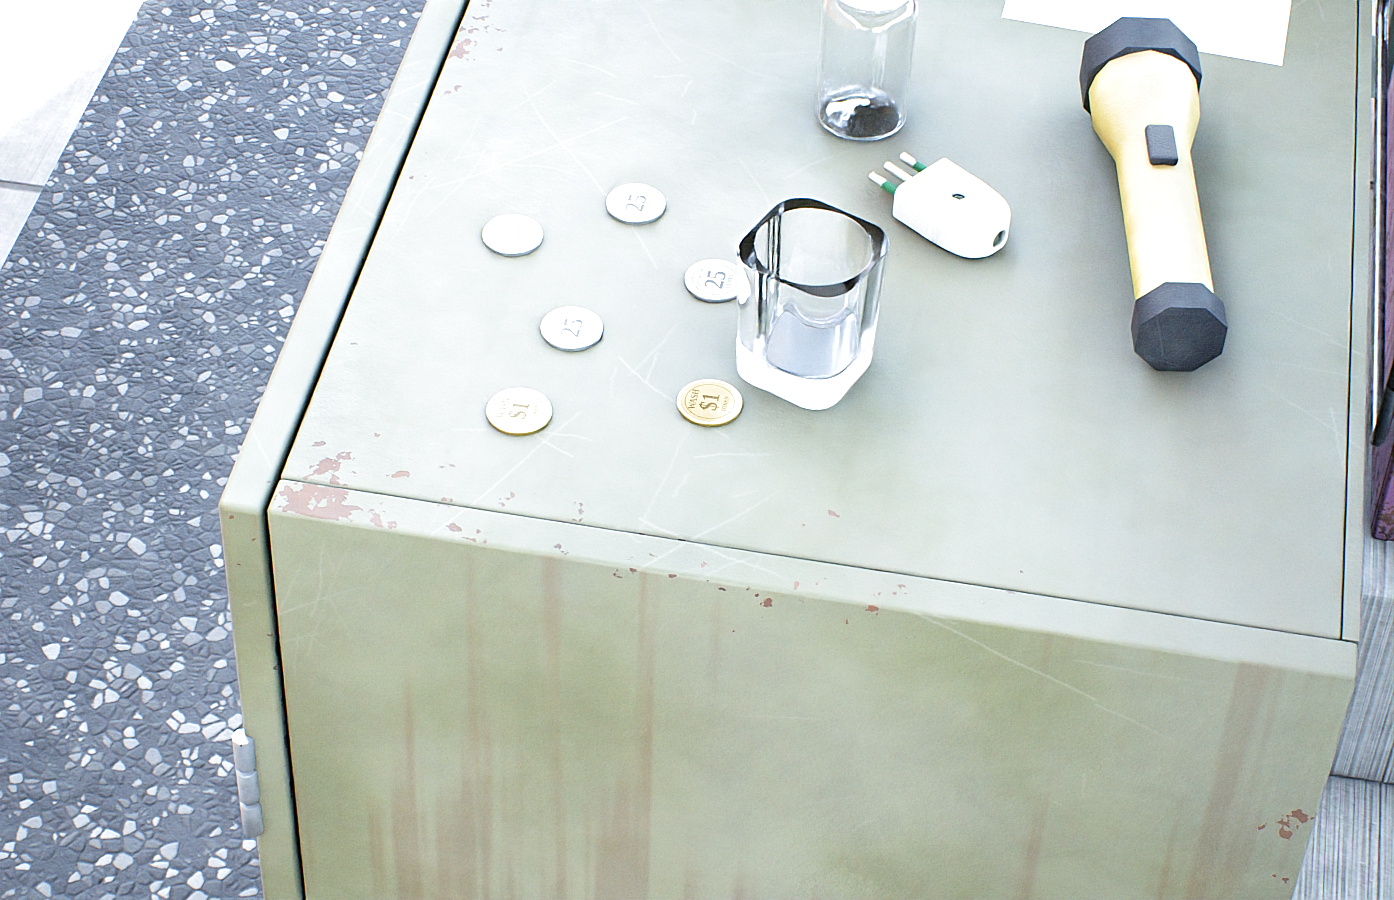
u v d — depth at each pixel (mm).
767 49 1305
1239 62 1311
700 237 1213
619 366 1156
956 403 1148
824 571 1082
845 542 1093
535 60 1293
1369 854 2089
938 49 1309
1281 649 1063
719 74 1291
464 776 1181
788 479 1115
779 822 1166
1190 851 1135
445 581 1104
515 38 1304
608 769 1162
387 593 1114
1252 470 1127
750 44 1307
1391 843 2097
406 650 1135
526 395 1141
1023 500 1112
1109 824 1132
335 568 1110
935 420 1141
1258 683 1065
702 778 1156
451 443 1123
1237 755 1093
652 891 1211
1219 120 1281
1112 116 1228
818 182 1240
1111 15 1332
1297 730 1078
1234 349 1176
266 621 1141
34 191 2564
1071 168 1253
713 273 1195
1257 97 1293
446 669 1138
